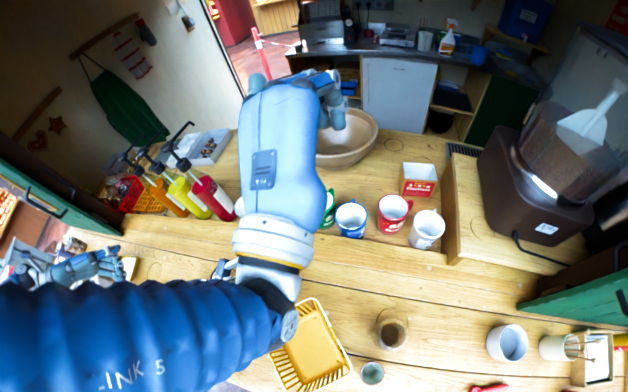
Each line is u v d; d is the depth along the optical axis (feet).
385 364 1.419
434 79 3.734
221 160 2.569
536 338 1.306
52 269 1.101
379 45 3.639
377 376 1.302
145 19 2.254
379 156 2.261
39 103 1.270
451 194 1.675
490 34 2.881
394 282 1.608
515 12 2.056
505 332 1.319
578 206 0.854
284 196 0.618
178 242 1.980
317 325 1.552
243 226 0.624
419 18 3.418
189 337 0.307
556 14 1.712
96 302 0.196
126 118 3.077
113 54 2.125
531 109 1.084
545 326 1.322
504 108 3.784
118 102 2.750
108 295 0.225
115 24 1.737
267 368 1.489
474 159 1.625
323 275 1.686
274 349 0.649
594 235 1.107
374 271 1.653
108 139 2.948
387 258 1.677
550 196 0.910
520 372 1.246
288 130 0.568
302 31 3.536
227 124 6.683
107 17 1.501
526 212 1.027
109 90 2.422
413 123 5.099
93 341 0.170
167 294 0.319
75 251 2.088
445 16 3.148
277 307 0.627
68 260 1.252
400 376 1.378
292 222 0.642
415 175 2.000
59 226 8.158
